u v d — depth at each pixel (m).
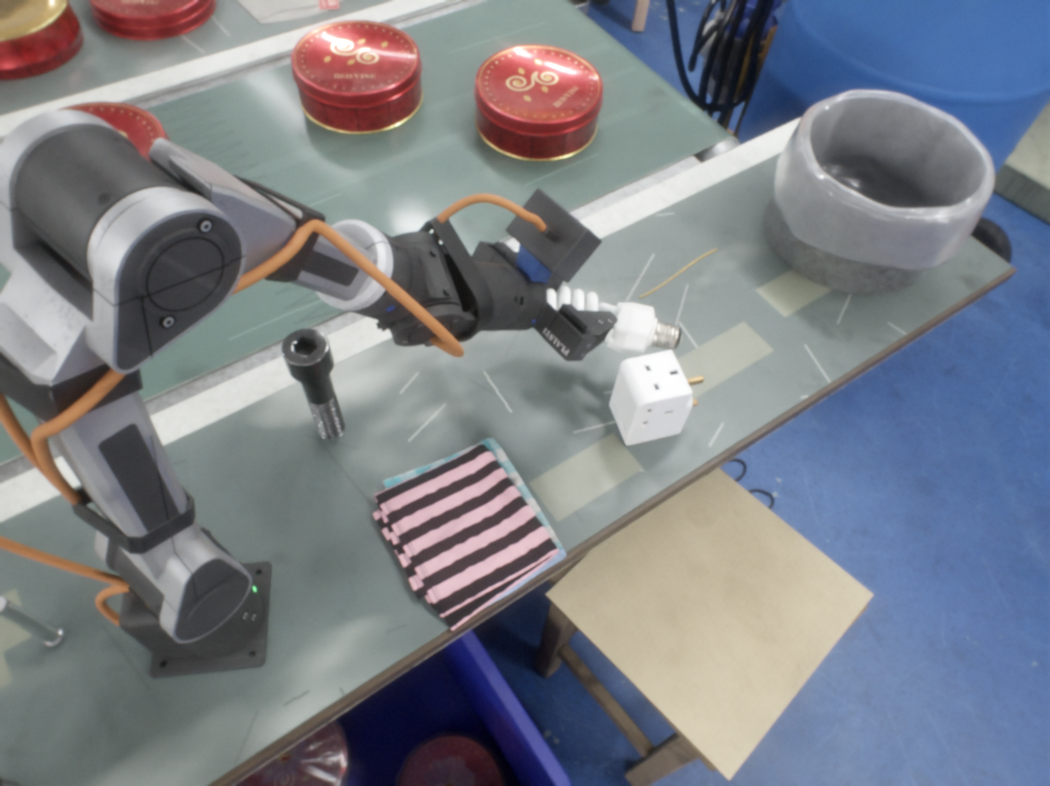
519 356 0.798
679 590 0.947
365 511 0.692
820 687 1.362
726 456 0.746
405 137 0.993
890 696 1.360
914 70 1.253
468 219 0.915
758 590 0.953
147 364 0.776
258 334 0.804
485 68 0.988
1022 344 1.828
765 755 1.295
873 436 1.663
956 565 1.505
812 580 0.964
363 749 1.255
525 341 0.810
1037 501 1.594
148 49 1.059
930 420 1.694
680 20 2.537
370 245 0.469
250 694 0.602
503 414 0.758
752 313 0.847
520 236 0.625
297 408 0.750
